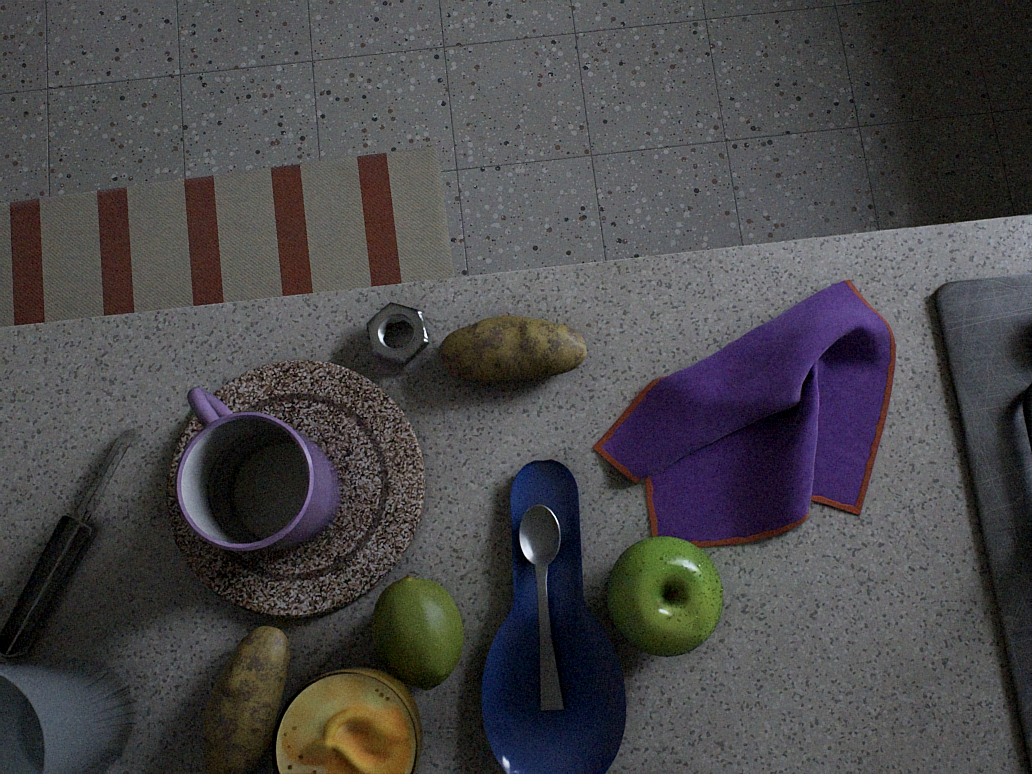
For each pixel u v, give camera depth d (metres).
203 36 1.692
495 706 0.592
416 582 0.575
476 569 0.616
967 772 0.591
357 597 0.605
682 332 0.646
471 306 0.650
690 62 1.677
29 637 0.601
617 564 0.568
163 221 1.623
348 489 0.617
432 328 0.647
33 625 0.611
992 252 0.655
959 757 0.593
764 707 0.599
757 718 0.598
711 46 1.682
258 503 0.610
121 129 1.660
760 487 0.611
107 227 1.621
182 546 0.611
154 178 1.642
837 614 0.610
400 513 0.614
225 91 1.672
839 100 1.661
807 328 0.614
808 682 0.602
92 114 1.665
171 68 1.681
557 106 1.662
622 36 1.687
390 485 0.617
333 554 0.609
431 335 0.646
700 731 0.596
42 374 0.643
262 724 0.570
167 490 0.618
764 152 1.644
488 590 0.614
